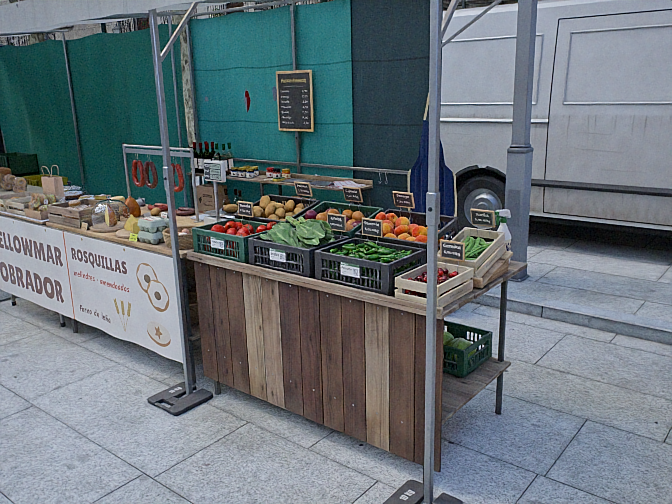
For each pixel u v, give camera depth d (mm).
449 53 6073
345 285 2659
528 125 4762
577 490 2591
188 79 12431
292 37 5288
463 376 2934
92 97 7569
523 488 2612
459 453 2872
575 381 3528
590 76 5273
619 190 5269
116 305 3828
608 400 3310
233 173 5764
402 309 2464
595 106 5278
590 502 2515
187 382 3443
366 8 4833
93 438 3075
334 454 2890
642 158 5125
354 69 5026
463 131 6088
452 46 6045
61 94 8150
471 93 5973
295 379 3012
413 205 3023
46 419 3267
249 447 2964
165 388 3574
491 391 3440
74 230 4010
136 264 3599
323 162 5440
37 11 3536
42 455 2942
